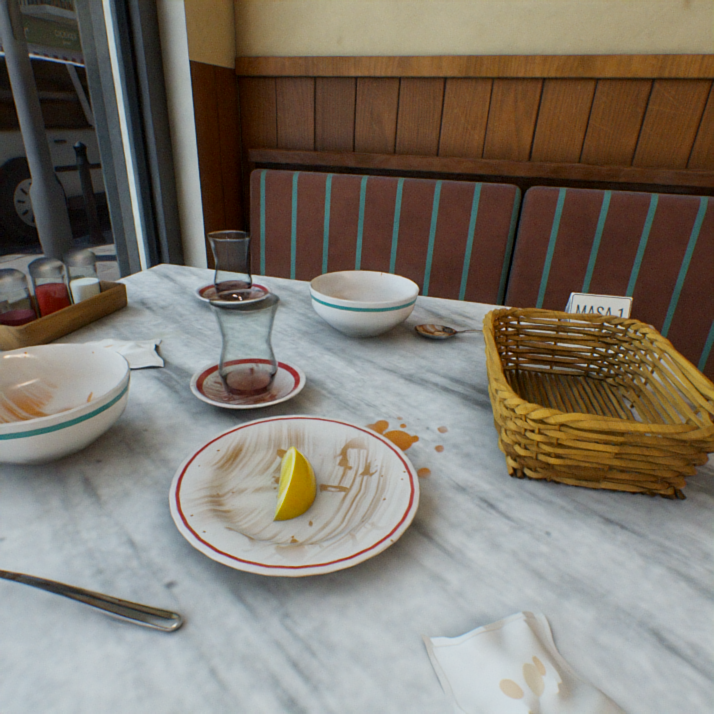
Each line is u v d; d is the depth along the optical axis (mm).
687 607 286
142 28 1004
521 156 1111
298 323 669
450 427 449
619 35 974
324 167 1231
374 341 621
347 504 345
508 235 1109
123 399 391
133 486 366
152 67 1048
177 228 1216
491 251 1129
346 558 290
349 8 1099
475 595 289
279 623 270
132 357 538
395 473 364
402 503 334
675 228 1005
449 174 1148
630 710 234
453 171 1108
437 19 1056
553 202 1058
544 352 540
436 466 398
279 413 463
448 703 235
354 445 396
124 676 242
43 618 268
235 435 400
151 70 1046
